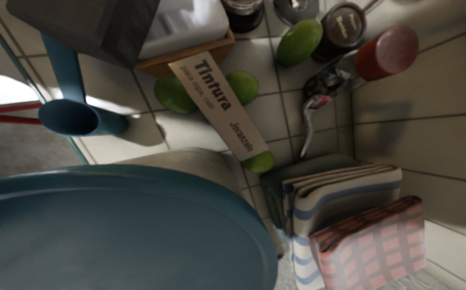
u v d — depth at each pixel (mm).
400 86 126
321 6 142
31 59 108
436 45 101
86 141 128
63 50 79
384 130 150
